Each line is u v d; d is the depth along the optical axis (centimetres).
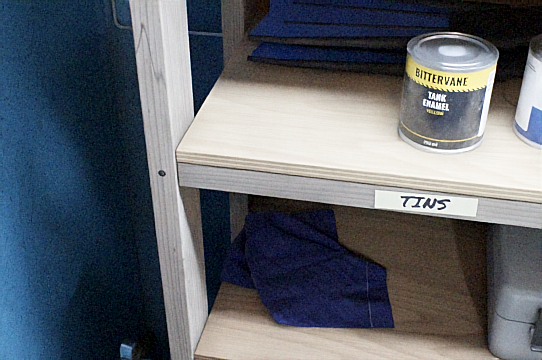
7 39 110.1
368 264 127.2
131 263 174.4
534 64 88.5
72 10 129.7
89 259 149.8
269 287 122.4
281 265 127.0
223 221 167.4
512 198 86.2
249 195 142.1
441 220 140.6
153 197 97.3
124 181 164.6
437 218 141.1
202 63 145.7
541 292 104.1
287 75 109.3
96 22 140.0
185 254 102.8
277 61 109.7
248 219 134.7
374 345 114.6
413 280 126.8
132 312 179.0
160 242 101.5
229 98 103.4
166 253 102.5
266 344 114.9
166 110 89.1
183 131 95.2
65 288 140.2
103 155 150.7
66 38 128.8
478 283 126.1
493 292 112.2
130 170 164.7
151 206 169.3
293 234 133.3
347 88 105.8
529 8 108.7
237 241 133.3
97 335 158.6
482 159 90.2
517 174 87.5
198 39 142.9
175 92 90.1
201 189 163.5
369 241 135.5
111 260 161.7
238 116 99.2
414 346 114.4
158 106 89.0
